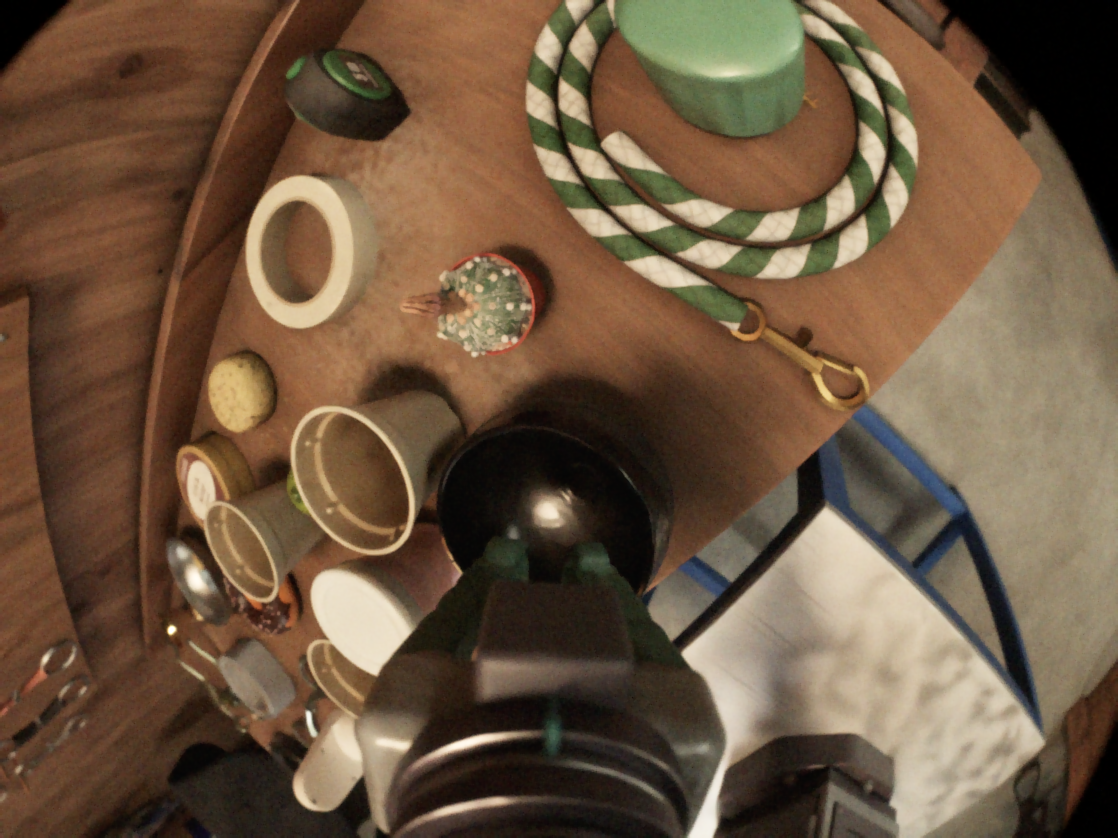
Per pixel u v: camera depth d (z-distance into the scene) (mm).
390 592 331
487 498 341
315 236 356
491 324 258
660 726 113
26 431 303
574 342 310
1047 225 511
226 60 236
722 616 474
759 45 131
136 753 1263
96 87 164
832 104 180
